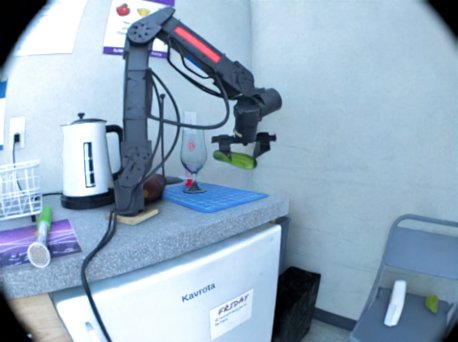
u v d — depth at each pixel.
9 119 0.497
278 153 1.326
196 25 1.030
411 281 0.838
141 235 0.369
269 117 1.333
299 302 0.911
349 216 1.075
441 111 0.682
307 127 1.179
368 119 0.949
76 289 0.278
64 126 0.469
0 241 0.237
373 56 0.860
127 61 0.386
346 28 0.913
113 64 0.782
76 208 0.479
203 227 0.422
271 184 1.386
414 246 0.697
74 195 0.485
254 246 0.536
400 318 0.612
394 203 0.906
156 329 0.359
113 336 0.293
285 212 0.614
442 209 0.731
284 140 1.287
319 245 1.208
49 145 0.649
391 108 0.859
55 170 0.679
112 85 0.801
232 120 1.301
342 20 0.913
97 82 0.751
